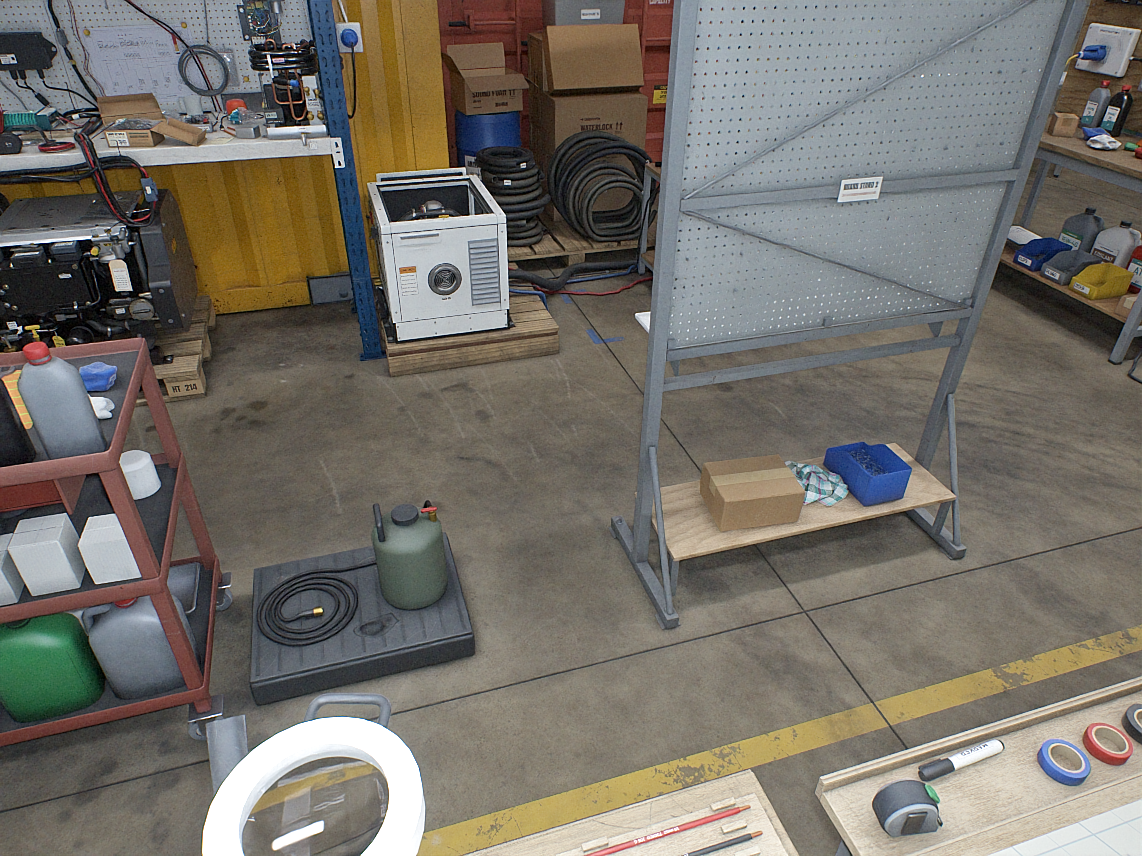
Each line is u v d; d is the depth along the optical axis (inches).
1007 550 103.35
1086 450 122.92
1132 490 114.51
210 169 145.15
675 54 65.45
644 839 34.57
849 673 86.51
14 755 76.73
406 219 140.01
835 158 76.03
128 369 71.16
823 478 101.35
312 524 105.86
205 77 136.53
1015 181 83.36
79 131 123.47
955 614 93.79
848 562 101.05
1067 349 151.45
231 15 129.14
